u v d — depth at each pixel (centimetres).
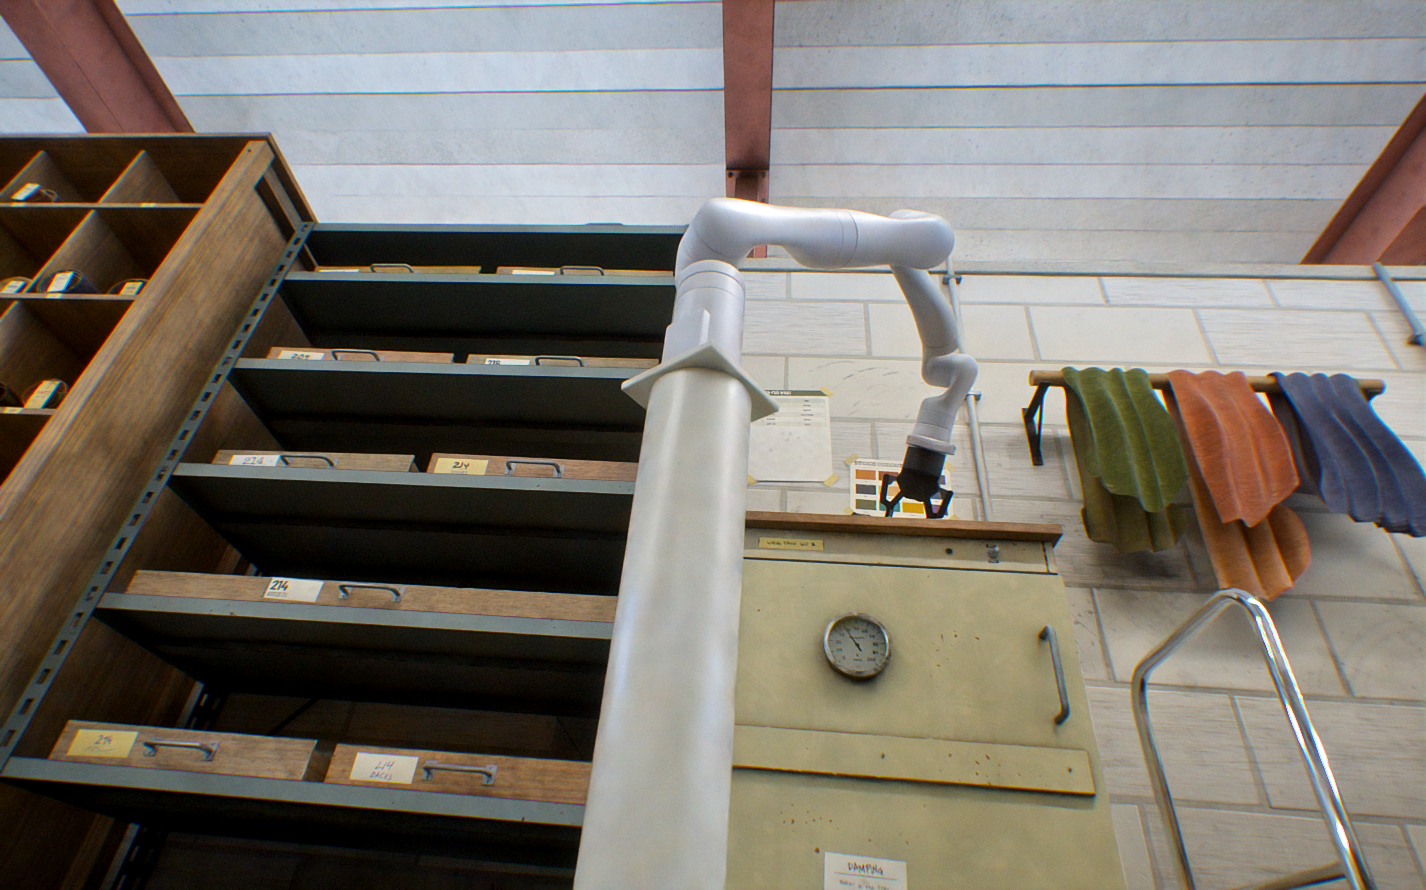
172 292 160.8
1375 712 153.6
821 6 254.5
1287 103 266.2
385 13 269.3
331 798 113.9
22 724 123.1
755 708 115.3
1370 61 253.0
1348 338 209.5
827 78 273.9
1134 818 145.4
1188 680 159.4
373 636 142.2
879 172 301.8
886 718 113.3
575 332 192.7
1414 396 197.2
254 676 168.4
